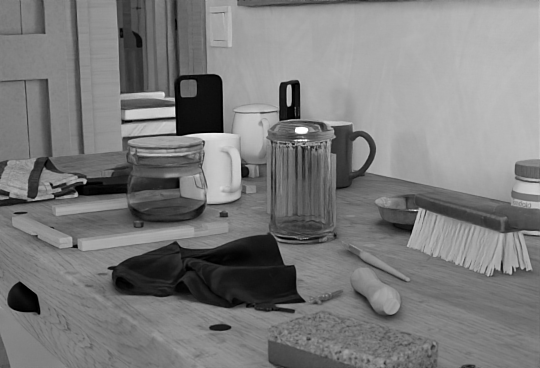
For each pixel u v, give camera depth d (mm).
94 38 2996
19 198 1425
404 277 965
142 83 9714
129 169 1615
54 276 1059
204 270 946
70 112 3001
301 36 1792
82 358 1189
